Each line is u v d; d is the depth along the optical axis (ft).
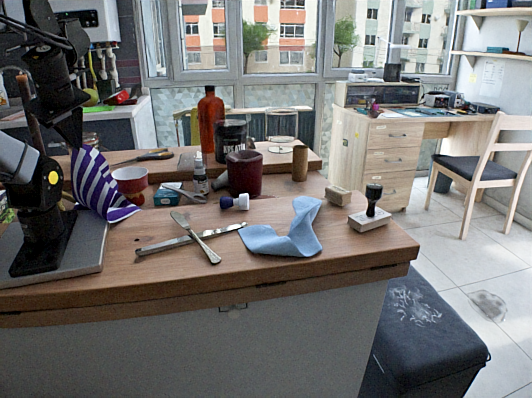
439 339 2.573
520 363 3.662
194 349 1.810
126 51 6.713
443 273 5.522
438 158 7.178
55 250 1.525
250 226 1.873
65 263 1.480
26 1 1.277
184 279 1.476
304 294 1.801
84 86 6.633
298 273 1.606
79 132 1.926
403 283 3.239
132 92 5.661
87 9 5.405
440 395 2.595
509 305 4.675
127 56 6.761
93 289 1.397
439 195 8.580
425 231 6.860
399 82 7.739
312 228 1.886
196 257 1.626
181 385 1.932
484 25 7.405
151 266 1.555
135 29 6.556
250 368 1.989
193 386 1.959
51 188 1.530
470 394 3.373
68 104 1.741
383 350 2.589
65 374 1.704
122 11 6.357
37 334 1.543
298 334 1.939
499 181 6.243
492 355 3.851
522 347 3.897
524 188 6.895
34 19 1.324
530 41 6.208
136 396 1.900
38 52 1.484
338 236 1.804
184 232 1.851
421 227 7.021
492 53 6.685
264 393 2.147
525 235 6.569
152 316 1.641
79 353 1.653
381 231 1.850
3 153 1.238
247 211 2.089
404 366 2.374
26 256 1.452
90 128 4.603
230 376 1.985
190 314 1.687
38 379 1.684
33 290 1.361
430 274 5.510
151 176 2.778
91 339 1.627
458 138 8.642
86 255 1.547
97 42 6.154
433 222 7.218
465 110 7.430
